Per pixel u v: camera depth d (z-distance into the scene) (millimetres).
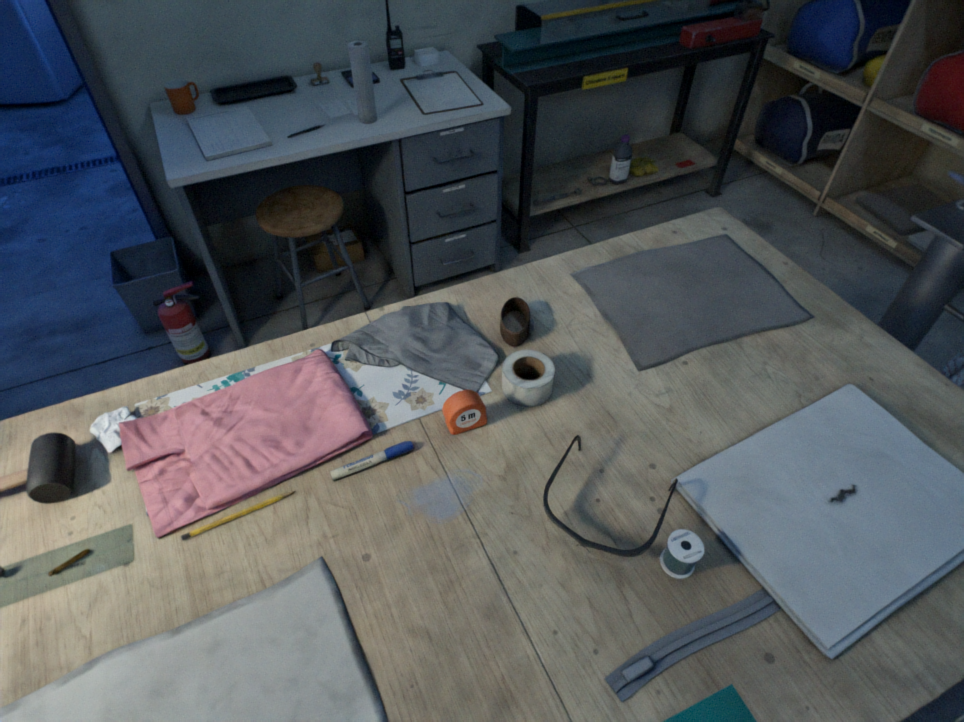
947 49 2609
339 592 842
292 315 2549
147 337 2461
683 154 3124
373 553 882
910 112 2580
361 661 780
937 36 2526
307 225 2181
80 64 1988
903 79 2618
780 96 3347
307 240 2740
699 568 866
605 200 3137
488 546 890
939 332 2475
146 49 2094
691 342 1171
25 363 2365
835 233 2938
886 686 762
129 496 947
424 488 956
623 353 1154
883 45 2800
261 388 1076
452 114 2135
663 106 3235
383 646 795
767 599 830
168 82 2104
